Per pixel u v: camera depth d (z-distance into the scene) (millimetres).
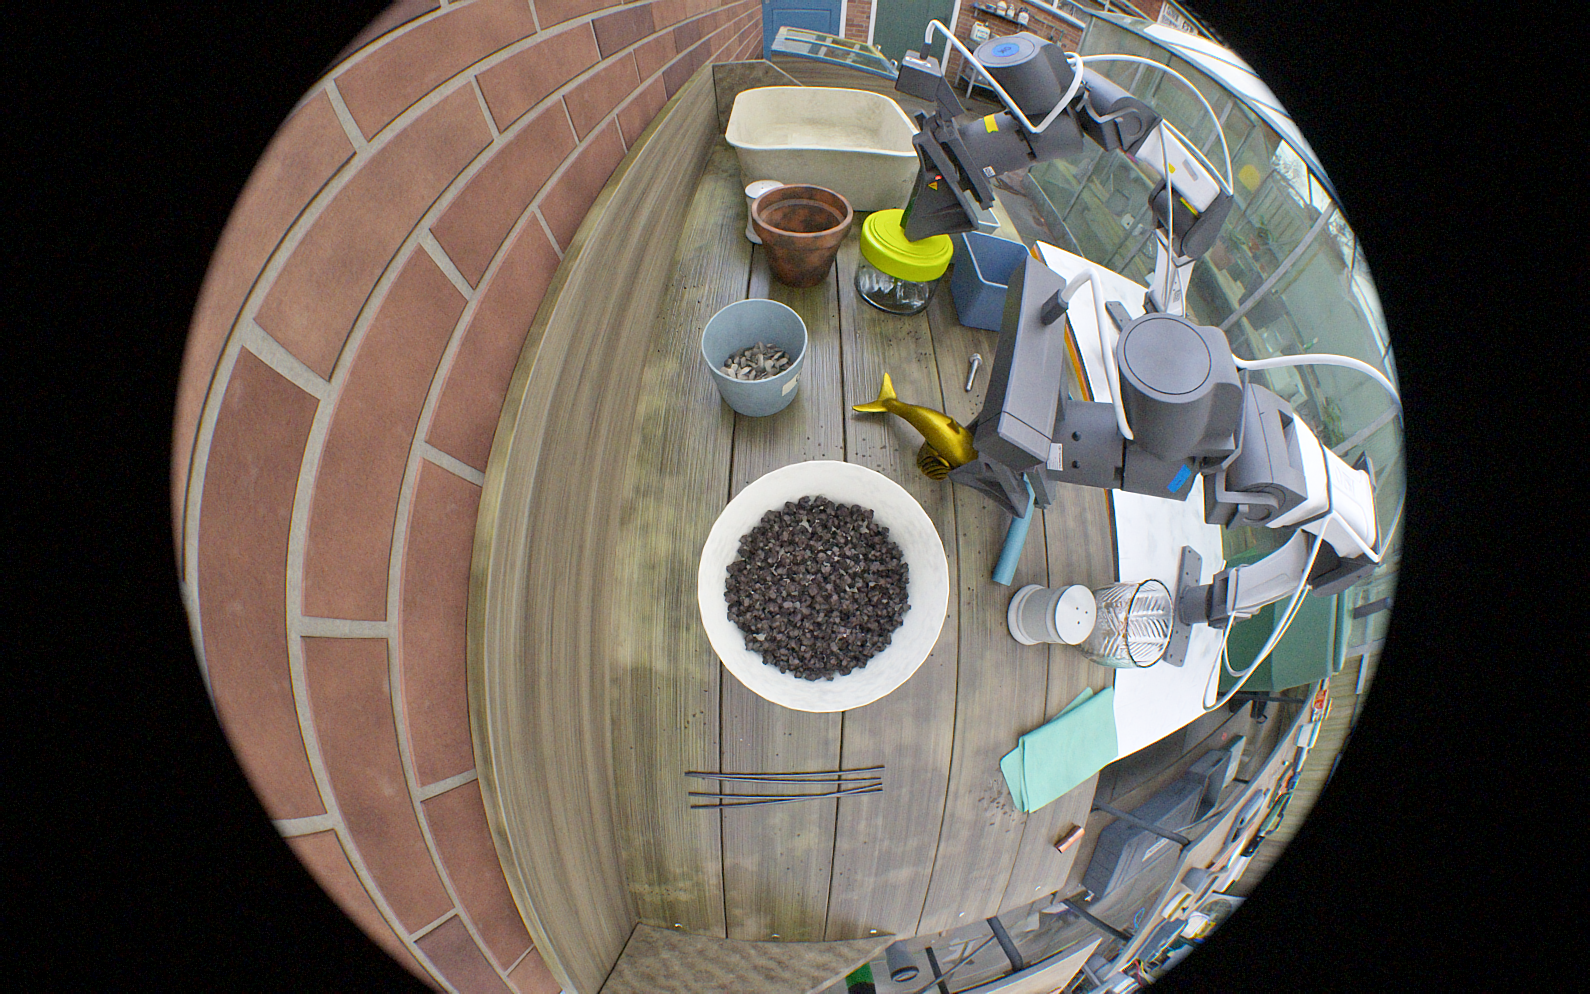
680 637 315
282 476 58
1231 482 113
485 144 139
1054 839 232
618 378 330
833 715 296
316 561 78
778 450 366
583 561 275
